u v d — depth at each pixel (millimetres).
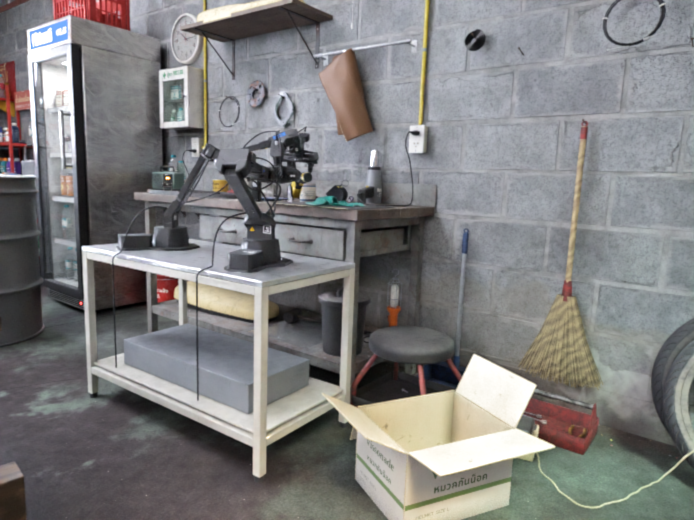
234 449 1706
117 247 1919
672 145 1747
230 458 1651
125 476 1534
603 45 1843
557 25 1931
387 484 1377
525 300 2109
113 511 1375
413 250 2337
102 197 3179
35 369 2328
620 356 1913
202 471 1573
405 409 1598
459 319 2249
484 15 2095
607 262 1907
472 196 2205
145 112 3335
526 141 2042
